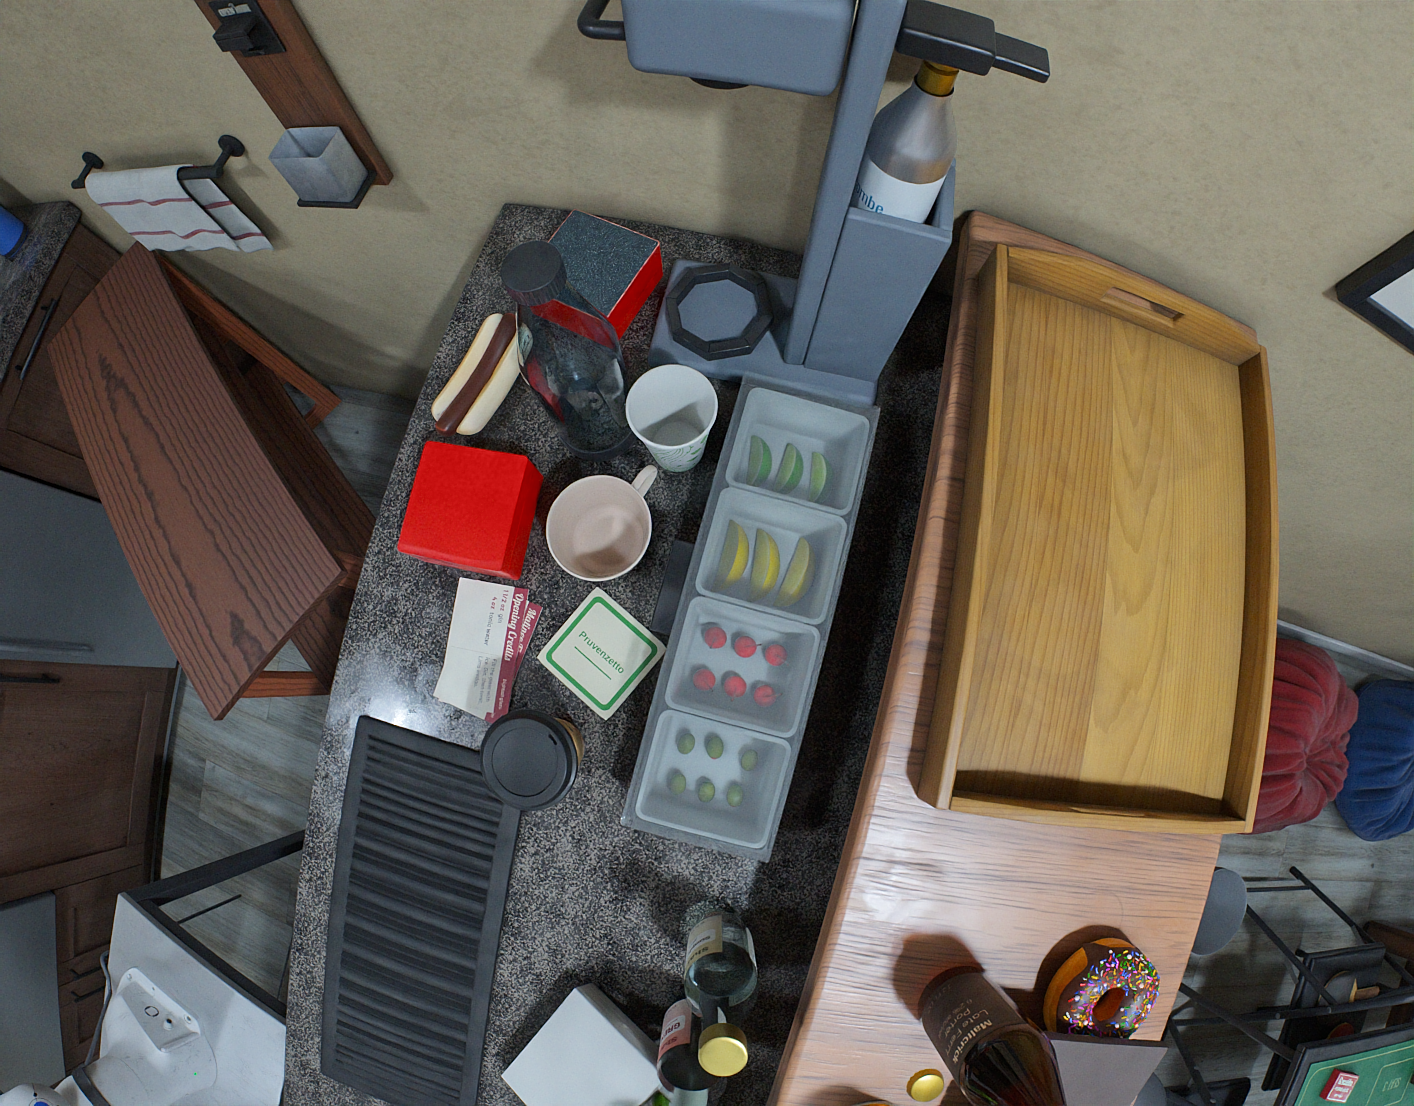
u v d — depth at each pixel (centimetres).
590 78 48.8
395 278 93.8
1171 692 47.4
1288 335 53.6
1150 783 46.2
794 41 26.6
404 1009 55.0
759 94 47.9
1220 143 36.6
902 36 27.4
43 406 82.8
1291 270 45.2
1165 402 51.3
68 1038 88.8
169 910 134.6
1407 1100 72.5
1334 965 102.2
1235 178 39.1
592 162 60.9
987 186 51.7
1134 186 45.0
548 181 65.2
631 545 63.4
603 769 60.8
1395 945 129.4
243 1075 62.5
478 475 58.3
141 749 126.0
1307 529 94.6
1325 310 47.5
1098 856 46.1
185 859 137.6
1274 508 46.6
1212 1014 142.3
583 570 59.9
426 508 57.6
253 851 101.1
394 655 61.4
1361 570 101.3
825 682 62.9
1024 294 52.2
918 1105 42.4
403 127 57.2
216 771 142.4
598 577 56.7
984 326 50.0
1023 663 47.3
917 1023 43.6
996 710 46.7
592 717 61.5
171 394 76.2
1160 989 44.3
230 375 103.2
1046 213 52.5
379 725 59.6
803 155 54.4
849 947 44.5
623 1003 57.2
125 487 73.8
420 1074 53.6
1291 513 91.5
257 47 41.2
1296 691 120.1
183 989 63.9
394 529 63.3
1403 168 28.9
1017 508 49.1
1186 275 52.7
